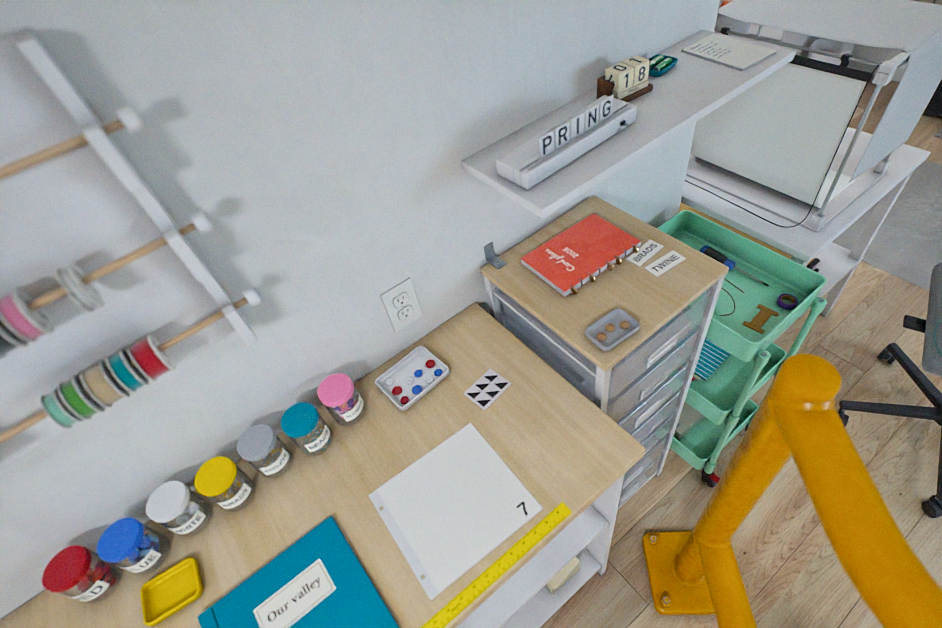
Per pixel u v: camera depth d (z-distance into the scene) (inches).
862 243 70.59
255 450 35.11
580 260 41.63
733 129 56.32
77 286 22.56
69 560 31.72
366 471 36.84
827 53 44.76
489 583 30.73
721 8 53.82
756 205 58.18
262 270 31.47
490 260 44.02
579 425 36.84
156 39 22.09
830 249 74.66
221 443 37.12
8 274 23.02
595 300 39.39
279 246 31.29
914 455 65.68
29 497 30.15
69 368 26.96
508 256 44.14
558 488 34.01
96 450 31.17
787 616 56.34
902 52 42.65
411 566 32.01
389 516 34.36
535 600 57.57
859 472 26.54
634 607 59.04
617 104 36.10
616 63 40.84
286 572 32.51
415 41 29.43
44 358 25.92
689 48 42.66
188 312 29.40
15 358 25.09
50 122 21.03
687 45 43.50
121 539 32.15
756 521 63.21
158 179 25.13
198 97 24.26
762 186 59.90
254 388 36.21
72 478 31.21
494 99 35.29
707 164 64.23
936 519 60.51
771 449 33.81
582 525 47.95
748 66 39.36
